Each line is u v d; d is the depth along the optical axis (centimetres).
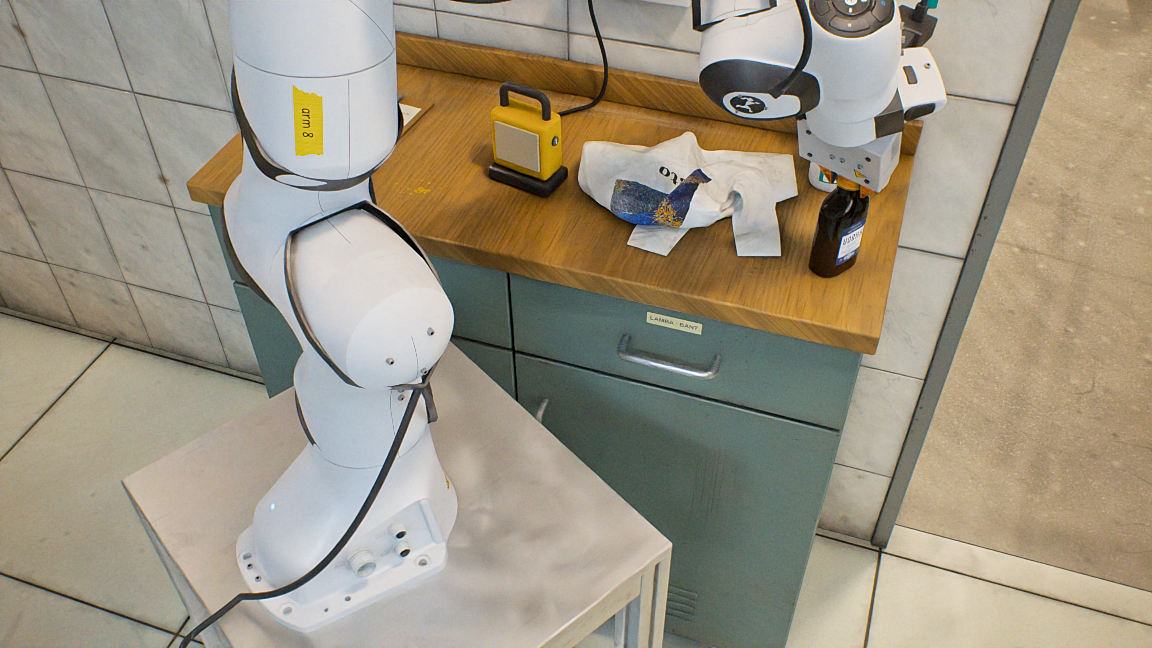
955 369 236.5
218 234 145.6
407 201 135.4
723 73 91.8
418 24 156.8
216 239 208.0
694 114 149.0
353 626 97.1
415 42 157.0
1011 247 267.6
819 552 201.4
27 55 190.3
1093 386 232.4
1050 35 125.9
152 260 220.1
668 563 105.6
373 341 74.0
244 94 69.8
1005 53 130.0
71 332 247.5
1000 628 189.4
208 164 141.7
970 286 154.2
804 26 77.0
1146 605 192.6
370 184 86.9
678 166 135.0
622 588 101.1
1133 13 358.1
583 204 134.7
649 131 146.8
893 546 202.3
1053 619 190.7
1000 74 132.0
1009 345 241.9
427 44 156.5
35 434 224.5
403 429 80.1
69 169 208.8
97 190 210.4
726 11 92.6
